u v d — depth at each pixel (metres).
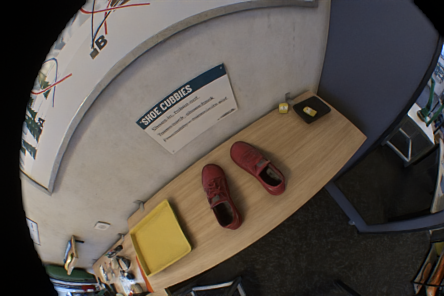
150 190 0.523
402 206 0.458
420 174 0.299
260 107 0.576
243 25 0.257
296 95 0.652
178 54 0.240
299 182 0.467
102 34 0.068
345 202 1.096
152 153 0.408
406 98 0.254
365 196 0.775
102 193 0.333
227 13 0.196
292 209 0.434
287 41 0.362
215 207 0.443
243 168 0.503
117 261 0.463
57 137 0.097
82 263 0.363
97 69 0.118
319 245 1.157
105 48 0.100
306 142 0.524
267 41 0.334
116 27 0.083
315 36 0.383
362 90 0.438
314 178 0.463
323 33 0.380
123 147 0.312
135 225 0.487
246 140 0.569
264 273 1.131
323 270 1.034
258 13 0.237
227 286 1.108
